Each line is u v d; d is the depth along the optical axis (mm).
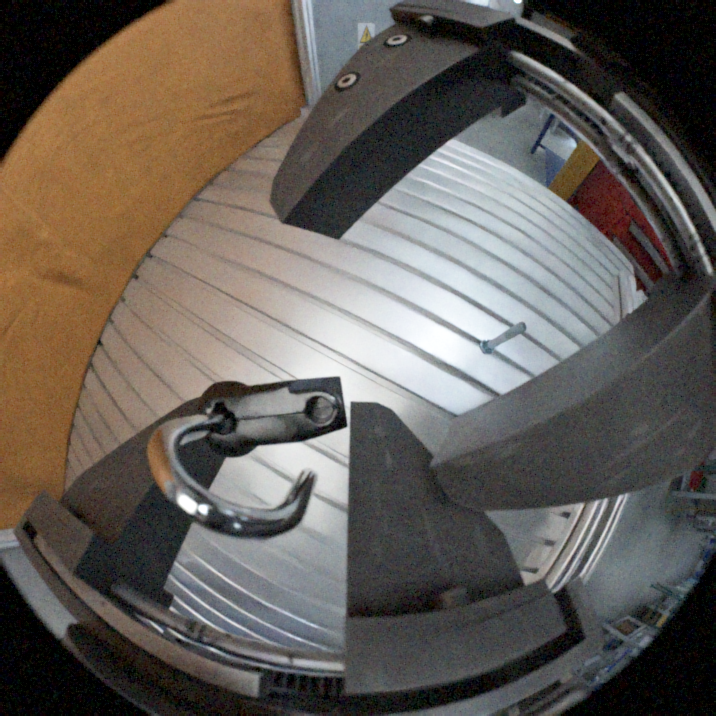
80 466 229
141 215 256
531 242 299
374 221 303
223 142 299
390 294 284
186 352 281
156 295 291
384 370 260
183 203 324
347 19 195
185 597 190
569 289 281
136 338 276
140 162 189
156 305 286
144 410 253
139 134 150
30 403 139
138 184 213
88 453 239
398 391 267
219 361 265
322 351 278
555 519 212
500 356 269
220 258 311
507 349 262
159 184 250
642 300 238
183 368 264
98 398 256
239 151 349
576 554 161
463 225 302
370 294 279
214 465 80
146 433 63
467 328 268
